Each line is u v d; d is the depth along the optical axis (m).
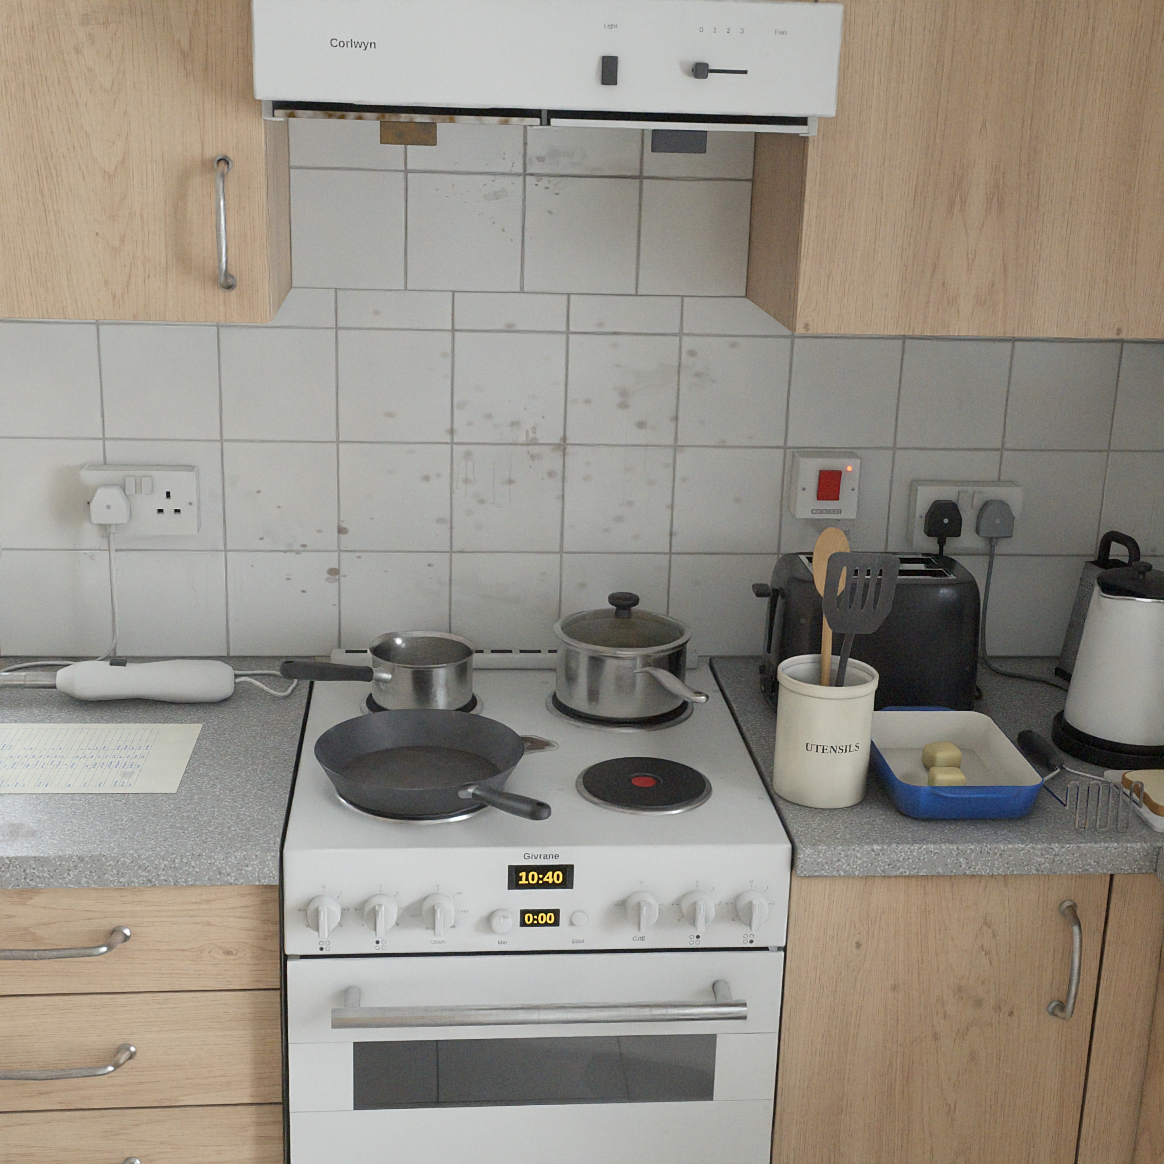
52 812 1.883
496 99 1.755
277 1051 1.917
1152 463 2.418
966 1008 1.981
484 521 2.355
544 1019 1.830
